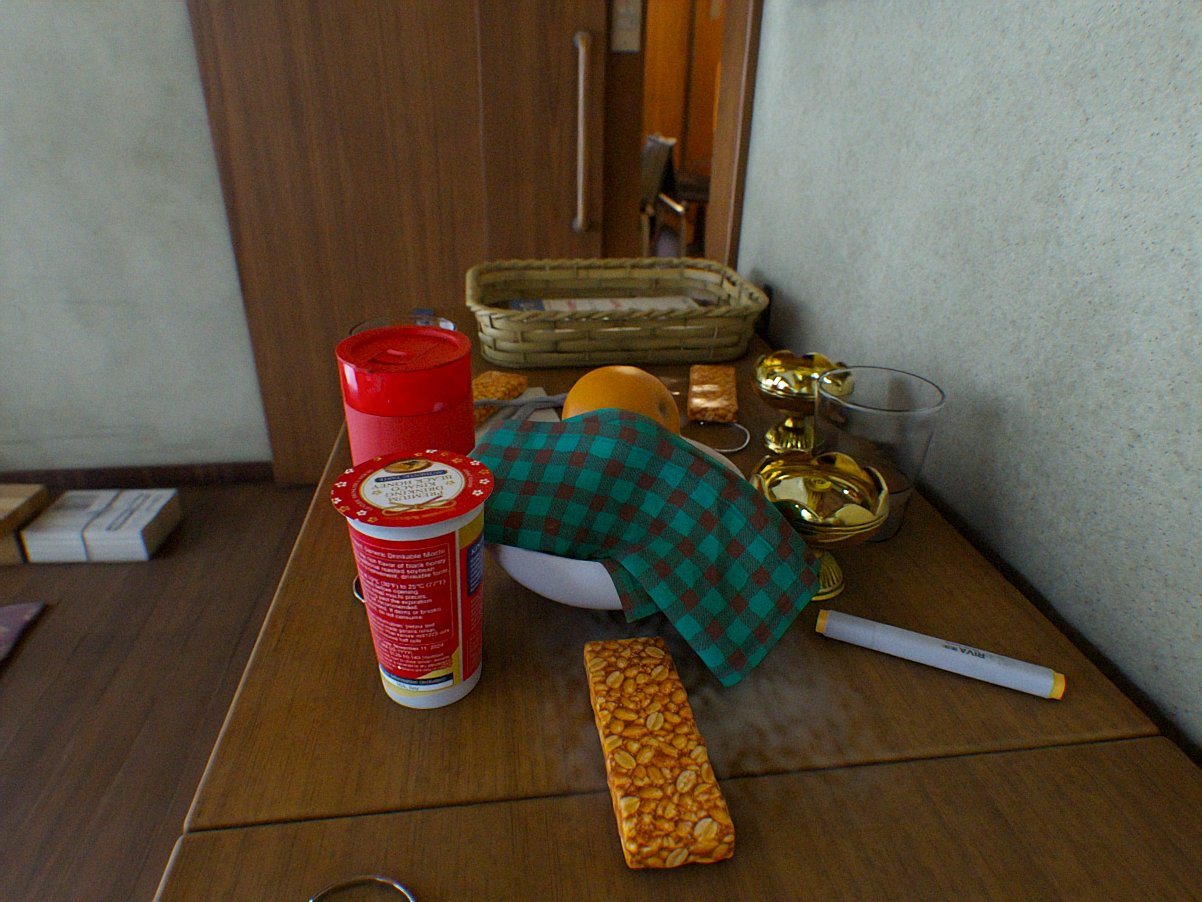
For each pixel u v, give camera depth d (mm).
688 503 389
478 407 657
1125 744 356
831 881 292
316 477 2379
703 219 5287
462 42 1909
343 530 505
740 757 345
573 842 305
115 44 1868
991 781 336
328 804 318
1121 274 403
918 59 583
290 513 2250
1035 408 471
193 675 1647
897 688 386
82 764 1433
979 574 476
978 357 525
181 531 2151
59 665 1666
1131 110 392
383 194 2041
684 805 303
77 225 2033
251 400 2309
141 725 1520
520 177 2068
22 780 1399
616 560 371
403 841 304
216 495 2334
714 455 482
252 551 2071
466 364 489
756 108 937
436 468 354
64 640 1737
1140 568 398
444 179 2045
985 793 330
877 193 653
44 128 1926
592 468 384
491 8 1885
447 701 367
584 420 406
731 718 365
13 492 2036
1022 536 488
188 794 1380
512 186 2076
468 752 344
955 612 442
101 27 1849
